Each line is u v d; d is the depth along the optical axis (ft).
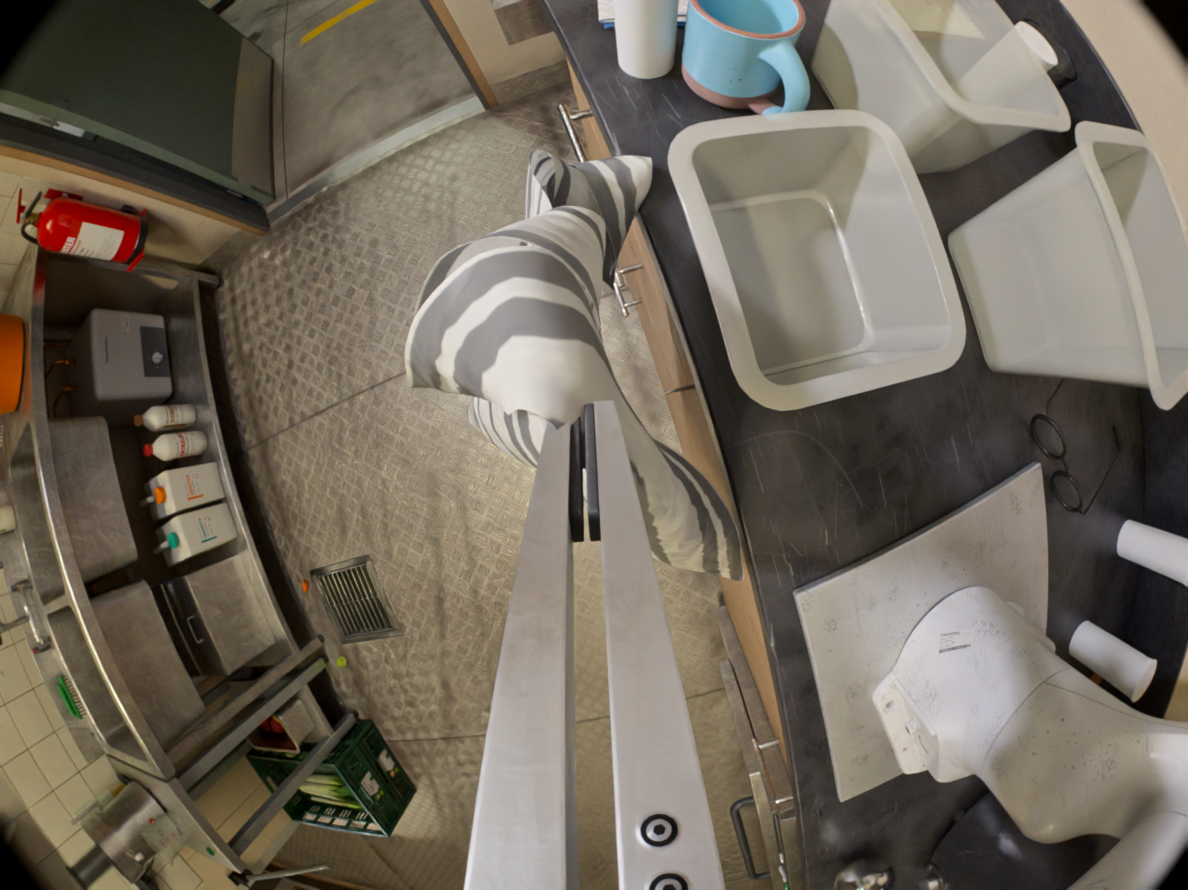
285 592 4.810
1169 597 0.765
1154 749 0.235
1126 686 0.686
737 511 1.148
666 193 1.061
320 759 3.918
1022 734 0.569
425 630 4.654
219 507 3.952
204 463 4.081
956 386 1.042
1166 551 0.714
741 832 2.218
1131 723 0.332
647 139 1.045
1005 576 1.043
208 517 3.745
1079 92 0.612
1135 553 0.891
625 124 1.044
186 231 3.323
